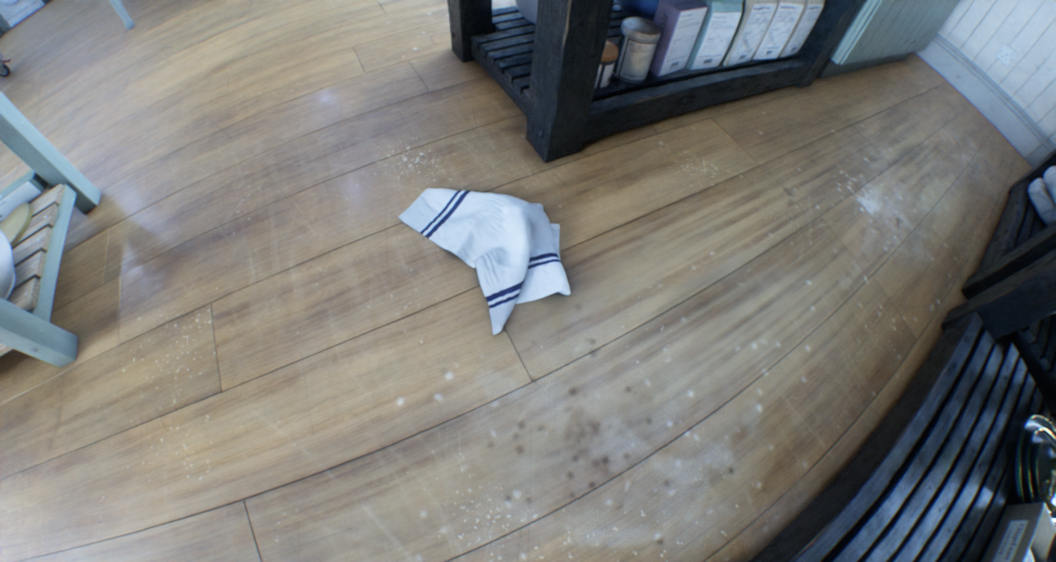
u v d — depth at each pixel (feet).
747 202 2.346
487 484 1.589
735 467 1.555
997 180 2.634
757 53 2.685
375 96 2.932
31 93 4.061
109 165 2.768
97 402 1.715
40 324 1.616
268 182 2.505
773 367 1.787
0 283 1.471
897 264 2.076
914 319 1.855
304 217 2.337
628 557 1.399
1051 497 0.742
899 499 1.097
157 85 3.404
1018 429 1.098
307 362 1.876
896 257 2.106
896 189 2.454
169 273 2.157
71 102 3.567
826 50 2.701
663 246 2.179
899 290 1.971
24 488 1.387
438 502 1.552
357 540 1.461
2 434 1.533
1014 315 1.250
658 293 2.030
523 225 2.071
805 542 1.117
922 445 1.199
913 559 0.943
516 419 1.732
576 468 1.611
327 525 1.489
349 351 1.906
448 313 2.002
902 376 1.677
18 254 1.777
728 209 2.315
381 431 1.710
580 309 1.997
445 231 2.244
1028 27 2.196
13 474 1.420
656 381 1.793
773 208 2.322
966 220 2.296
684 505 1.492
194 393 1.778
